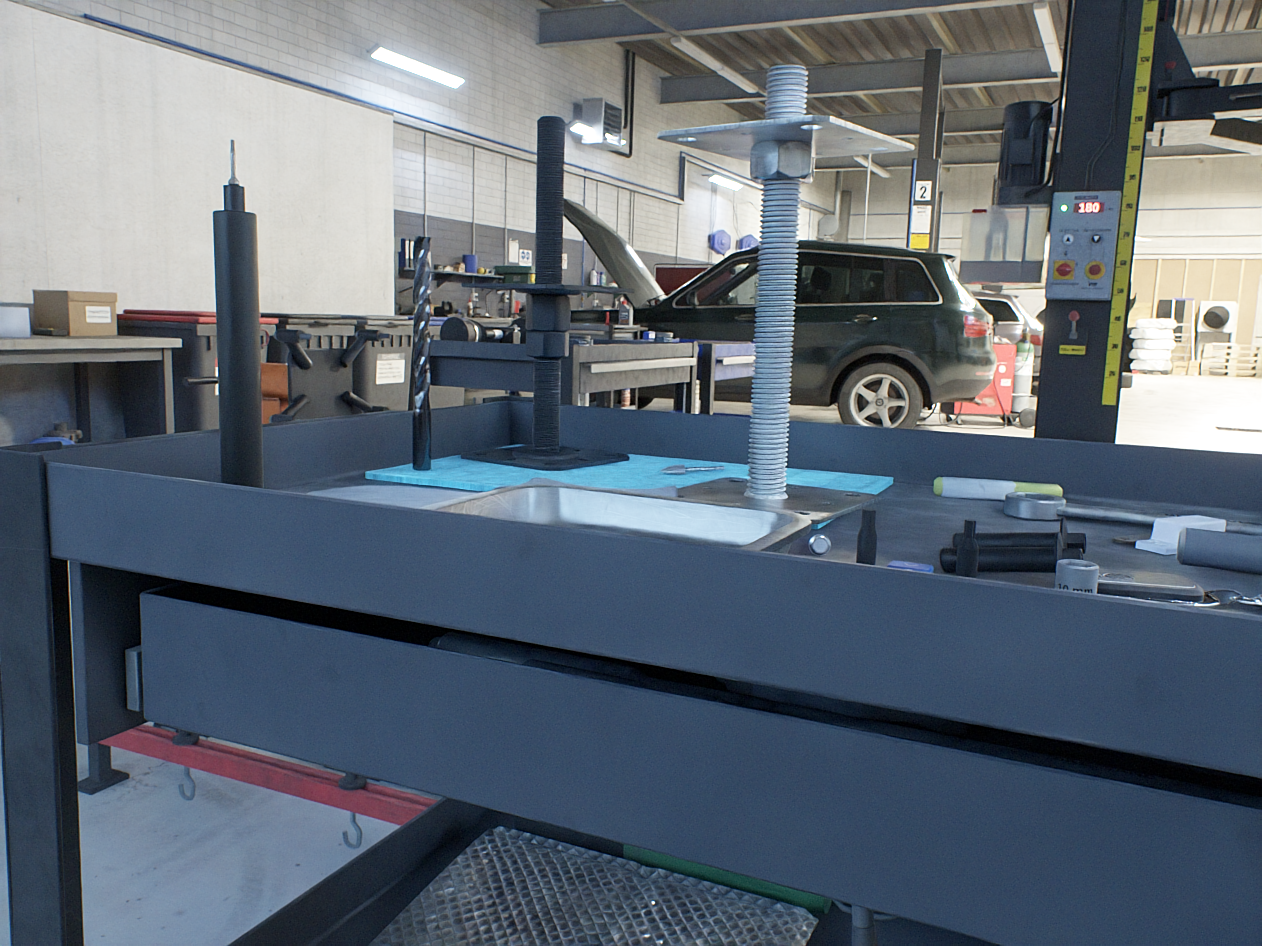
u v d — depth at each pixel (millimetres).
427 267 698
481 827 893
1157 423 11271
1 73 4857
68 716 541
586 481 692
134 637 514
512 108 13450
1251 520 649
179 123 5751
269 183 6373
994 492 693
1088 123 3822
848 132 562
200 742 2020
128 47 5433
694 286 8972
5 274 4950
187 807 2055
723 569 344
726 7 12780
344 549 411
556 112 14455
